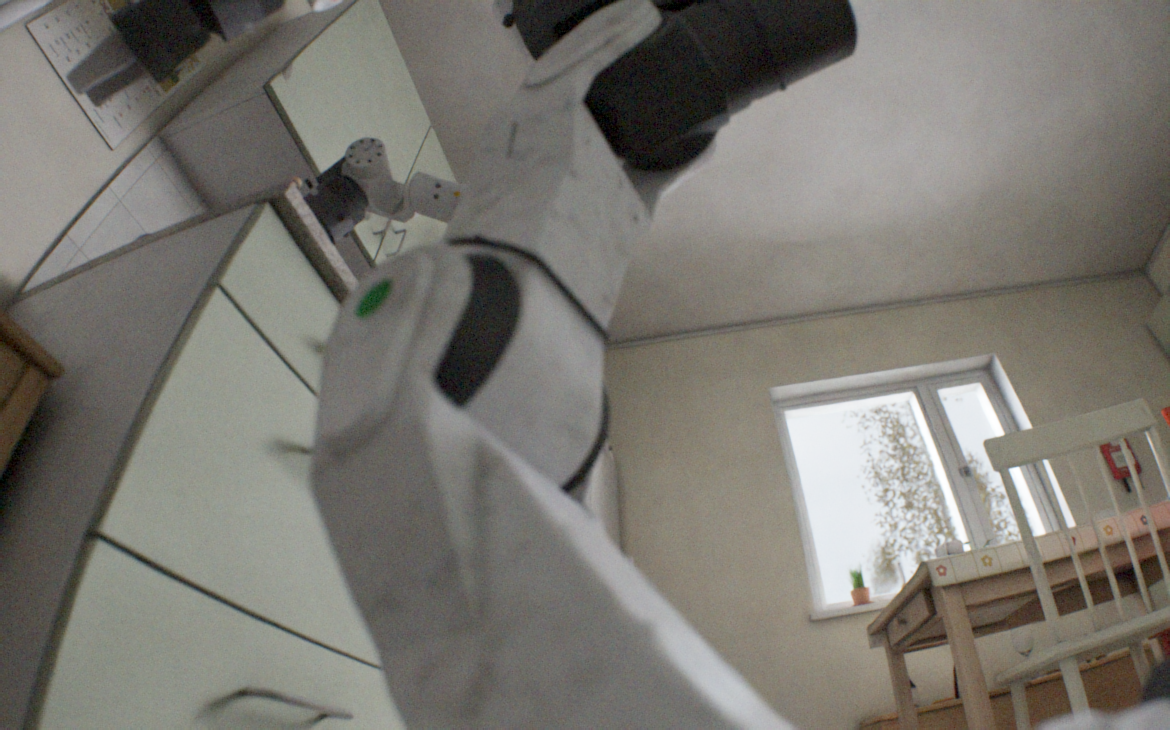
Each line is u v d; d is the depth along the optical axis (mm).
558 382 352
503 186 437
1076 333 2643
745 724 160
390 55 1480
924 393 2795
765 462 2641
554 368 349
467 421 282
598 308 429
